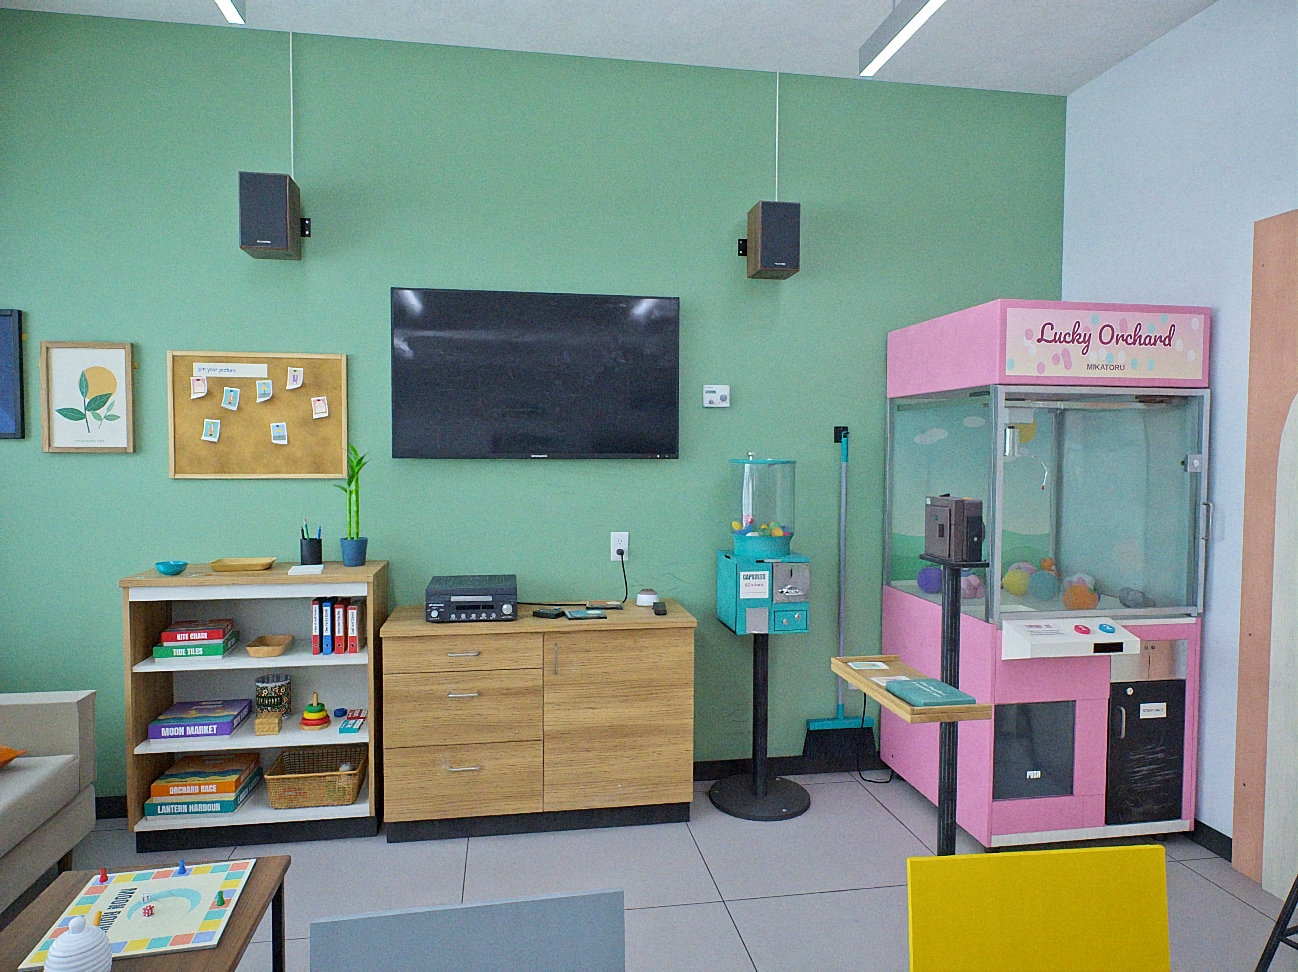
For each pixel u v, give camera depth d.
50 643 3.011
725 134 3.343
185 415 3.041
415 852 2.820
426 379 3.117
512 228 3.220
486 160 3.193
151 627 2.890
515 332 3.164
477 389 3.150
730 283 3.372
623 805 2.959
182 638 2.815
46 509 2.990
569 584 3.315
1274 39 2.613
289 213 2.892
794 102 3.384
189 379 3.038
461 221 3.187
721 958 2.241
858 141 3.436
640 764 2.963
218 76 3.024
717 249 3.357
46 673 3.013
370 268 3.139
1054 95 3.573
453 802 2.859
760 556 3.117
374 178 3.128
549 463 3.282
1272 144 2.621
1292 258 2.524
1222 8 2.803
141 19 2.973
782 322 3.415
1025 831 2.769
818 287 3.434
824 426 3.464
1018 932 1.162
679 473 3.370
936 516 1.814
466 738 2.857
